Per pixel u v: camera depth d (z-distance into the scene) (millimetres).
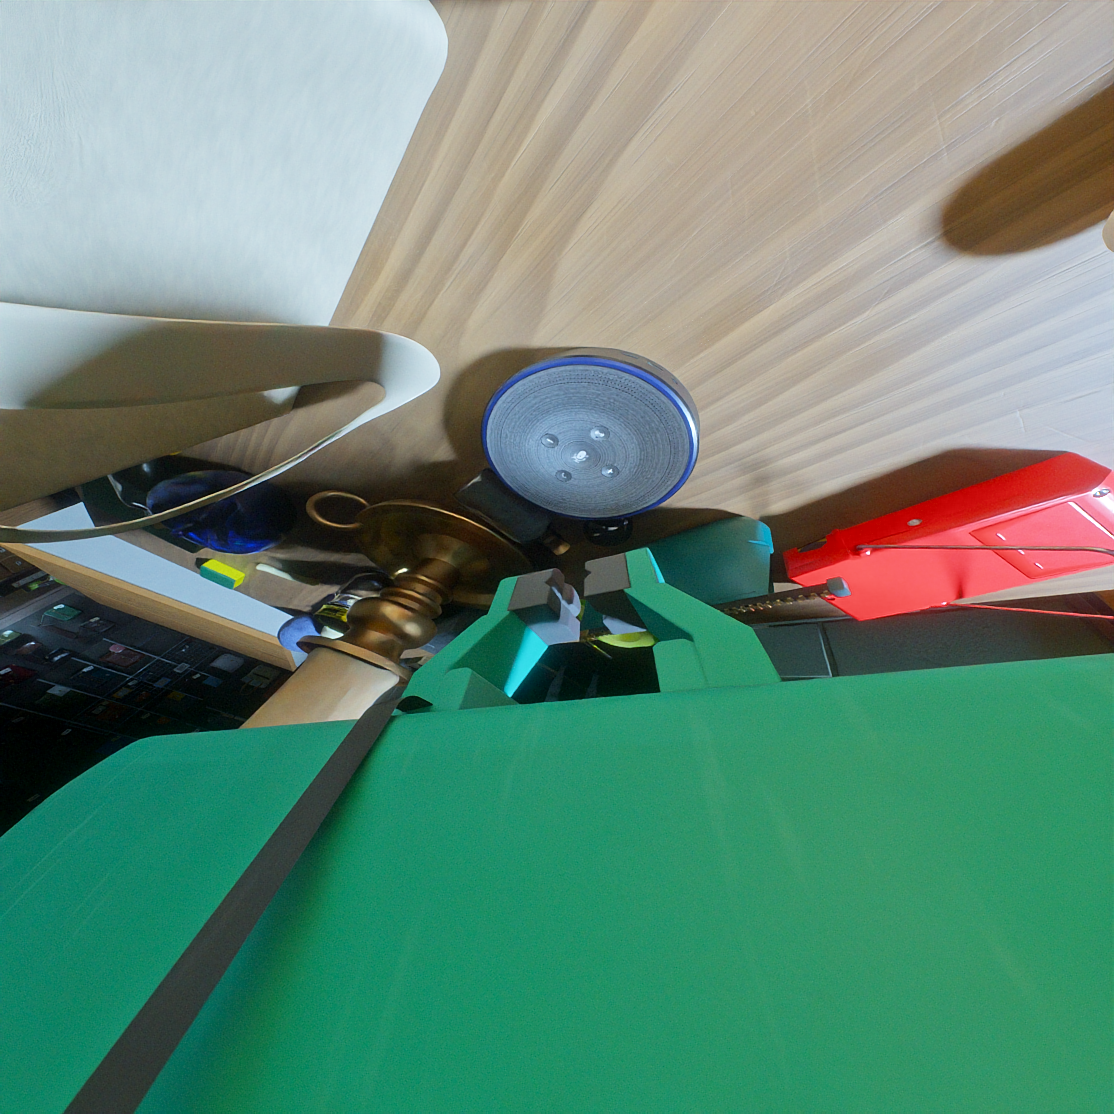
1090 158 101
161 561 1026
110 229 110
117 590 1017
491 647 72
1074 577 209
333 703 219
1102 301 122
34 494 166
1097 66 91
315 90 103
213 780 52
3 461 149
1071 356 135
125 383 78
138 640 3789
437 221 153
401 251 165
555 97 118
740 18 98
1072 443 157
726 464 210
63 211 99
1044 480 157
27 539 126
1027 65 93
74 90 79
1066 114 97
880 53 97
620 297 157
